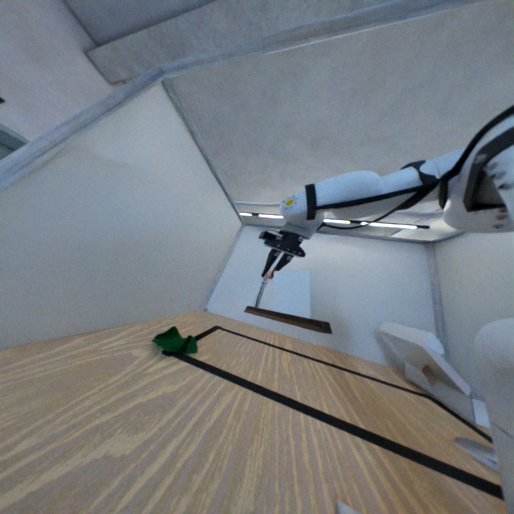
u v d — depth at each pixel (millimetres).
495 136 101
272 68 1240
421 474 197
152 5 1068
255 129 1748
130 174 349
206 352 388
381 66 1107
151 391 231
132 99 301
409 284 726
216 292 893
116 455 148
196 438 179
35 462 131
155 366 290
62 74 1218
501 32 889
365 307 715
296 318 236
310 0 840
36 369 224
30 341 274
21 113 1102
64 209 269
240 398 258
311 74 1224
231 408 233
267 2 875
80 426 165
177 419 197
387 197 166
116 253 367
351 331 682
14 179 206
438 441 262
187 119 430
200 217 627
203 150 524
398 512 153
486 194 128
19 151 210
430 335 424
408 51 1021
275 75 1276
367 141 1611
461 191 143
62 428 159
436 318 642
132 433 169
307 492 152
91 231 312
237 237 1033
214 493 137
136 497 124
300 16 895
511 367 90
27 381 202
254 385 300
